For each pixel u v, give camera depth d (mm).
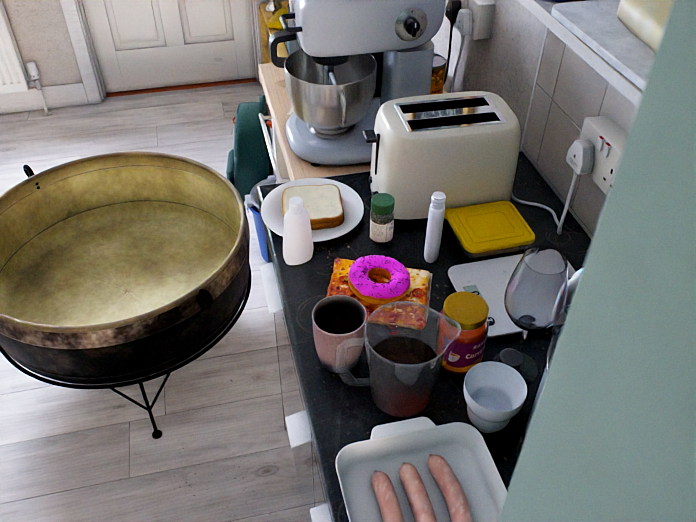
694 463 159
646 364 172
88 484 1858
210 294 1707
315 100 1389
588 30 847
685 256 151
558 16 892
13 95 3308
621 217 173
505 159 1221
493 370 934
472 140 1178
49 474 1880
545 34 1299
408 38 1371
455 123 1228
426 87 1469
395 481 879
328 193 1302
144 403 2061
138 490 1846
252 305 2375
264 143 2650
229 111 3387
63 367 1742
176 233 2312
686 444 161
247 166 2691
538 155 1405
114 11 3251
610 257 181
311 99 1391
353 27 1328
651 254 163
